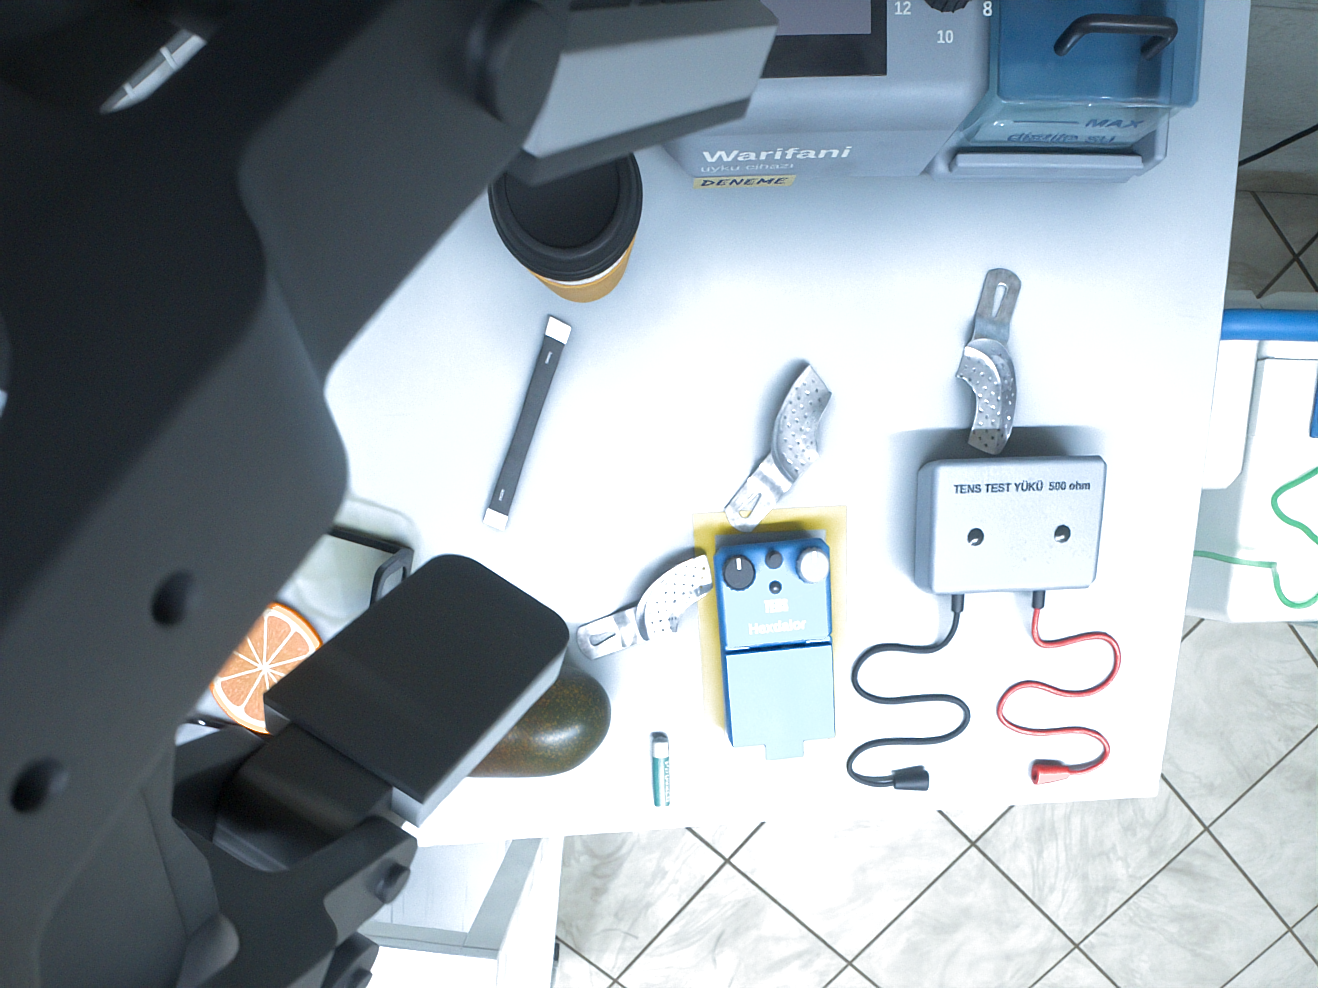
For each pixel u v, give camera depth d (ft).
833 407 1.539
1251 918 5.412
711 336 1.480
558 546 1.618
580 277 1.180
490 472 1.556
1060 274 1.459
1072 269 1.456
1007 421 1.537
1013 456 1.588
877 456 1.579
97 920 0.168
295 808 0.306
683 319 1.466
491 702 0.352
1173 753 4.911
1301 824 5.146
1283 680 4.753
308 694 0.322
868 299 1.466
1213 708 4.806
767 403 1.532
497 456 1.545
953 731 1.814
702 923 5.223
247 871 0.263
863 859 5.099
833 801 1.867
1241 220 3.772
